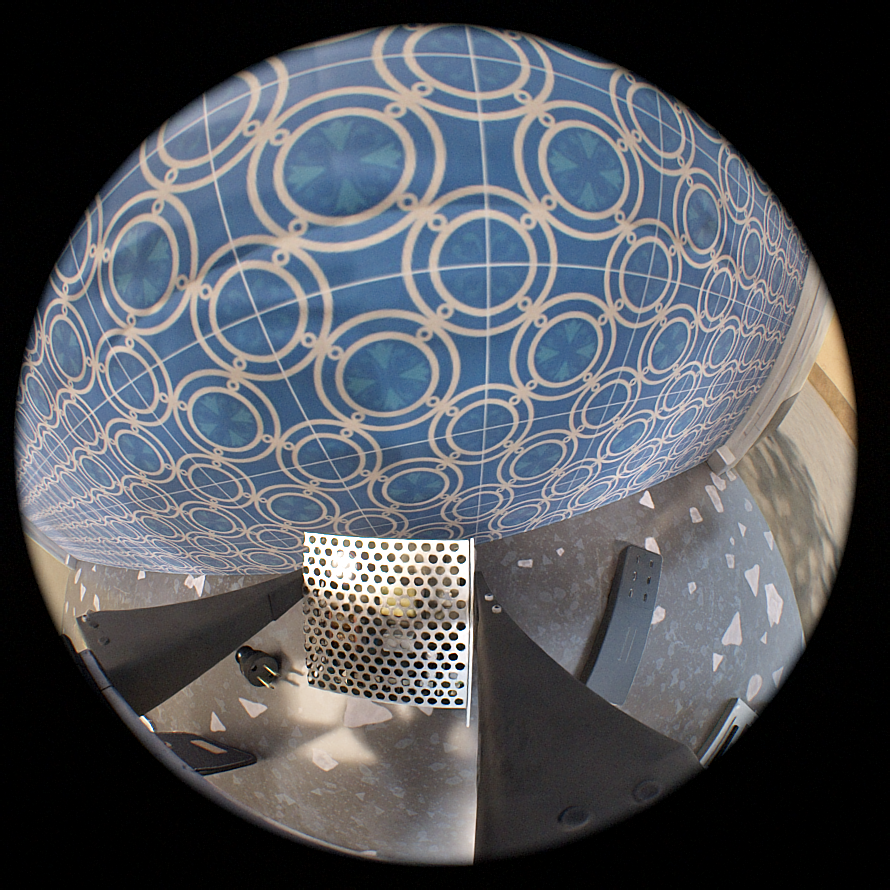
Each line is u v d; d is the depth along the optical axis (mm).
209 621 57
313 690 147
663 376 116
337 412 99
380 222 55
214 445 95
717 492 215
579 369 104
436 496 155
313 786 79
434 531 190
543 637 168
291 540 168
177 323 56
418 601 122
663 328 92
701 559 174
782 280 56
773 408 141
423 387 98
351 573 120
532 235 62
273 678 147
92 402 55
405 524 174
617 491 218
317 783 83
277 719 123
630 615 152
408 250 62
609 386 115
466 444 126
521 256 67
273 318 67
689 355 107
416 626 131
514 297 78
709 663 104
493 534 218
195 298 53
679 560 182
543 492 180
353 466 123
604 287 77
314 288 64
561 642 163
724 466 214
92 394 53
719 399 148
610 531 217
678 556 184
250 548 171
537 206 55
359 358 85
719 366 117
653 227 57
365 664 99
